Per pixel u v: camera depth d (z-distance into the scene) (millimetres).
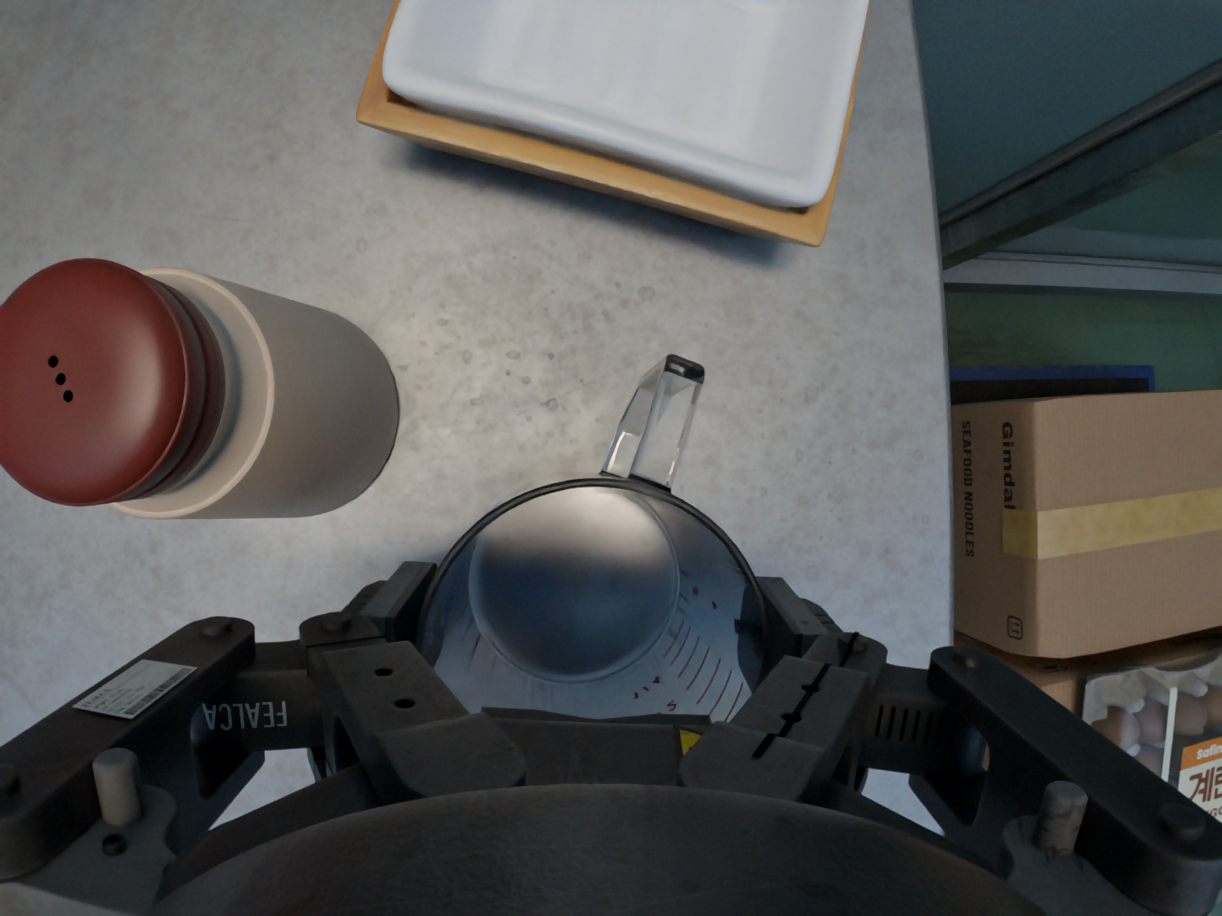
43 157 196
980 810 91
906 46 223
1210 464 730
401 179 207
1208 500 729
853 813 71
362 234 206
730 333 216
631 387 213
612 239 213
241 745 104
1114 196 648
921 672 116
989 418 782
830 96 169
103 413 94
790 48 186
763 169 167
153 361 96
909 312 222
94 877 59
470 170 209
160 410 96
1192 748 639
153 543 199
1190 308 1217
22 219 195
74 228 197
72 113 197
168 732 83
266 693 105
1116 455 715
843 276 220
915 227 222
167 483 108
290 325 141
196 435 106
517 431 210
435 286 208
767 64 192
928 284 223
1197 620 726
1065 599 707
